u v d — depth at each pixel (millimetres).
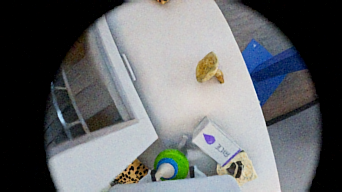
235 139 285
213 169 309
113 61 182
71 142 82
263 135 275
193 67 260
